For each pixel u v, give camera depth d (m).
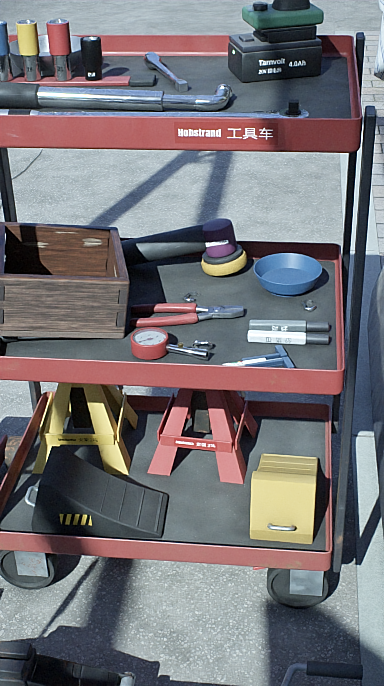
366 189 1.084
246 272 1.530
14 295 1.293
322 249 1.553
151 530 1.470
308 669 1.331
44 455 1.611
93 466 1.530
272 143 1.065
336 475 1.791
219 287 1.488
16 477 1.609
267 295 1.461
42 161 3.293
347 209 1.473
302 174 3.121
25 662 1.290
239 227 2.773
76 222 2.836
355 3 5.344
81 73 1.338
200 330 1.375
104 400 1.599
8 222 1.431
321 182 3.056
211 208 2.899
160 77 1.309
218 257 1.504
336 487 1.761
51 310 1.315
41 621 1.502
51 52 1.261
